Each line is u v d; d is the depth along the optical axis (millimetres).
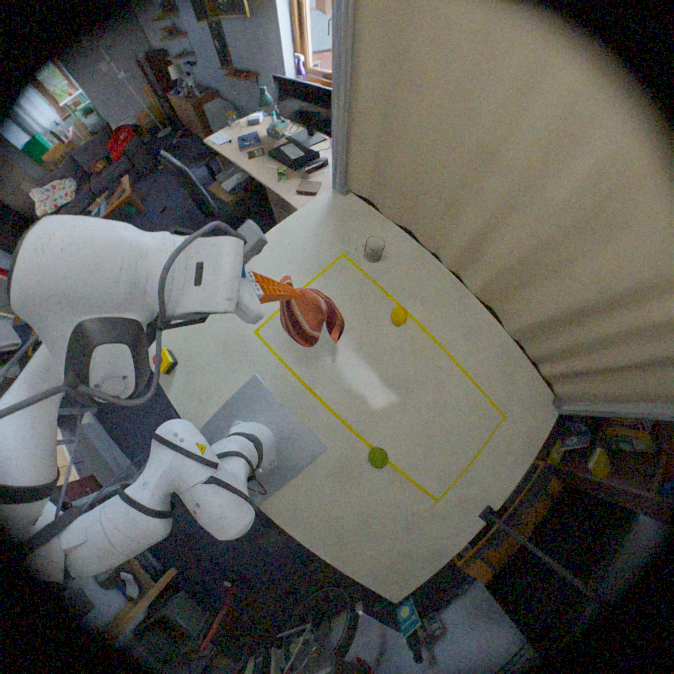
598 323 393
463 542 557
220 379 704
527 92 210
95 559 139
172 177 2086
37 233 67
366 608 730
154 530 211
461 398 699
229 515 278
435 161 517
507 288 640
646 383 309
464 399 698
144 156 1888
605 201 230
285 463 636
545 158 278
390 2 203
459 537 565
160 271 152
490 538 716
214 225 174
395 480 634
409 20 218
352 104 510
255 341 737
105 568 145
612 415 417
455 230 660
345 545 569
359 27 276
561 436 1018
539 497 726
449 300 782
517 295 628
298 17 662
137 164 1898
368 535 580
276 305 767
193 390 691
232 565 1147
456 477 631
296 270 798
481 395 701
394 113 459
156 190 2039
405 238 840
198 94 1559
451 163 479
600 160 193
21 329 1066
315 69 985
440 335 751
